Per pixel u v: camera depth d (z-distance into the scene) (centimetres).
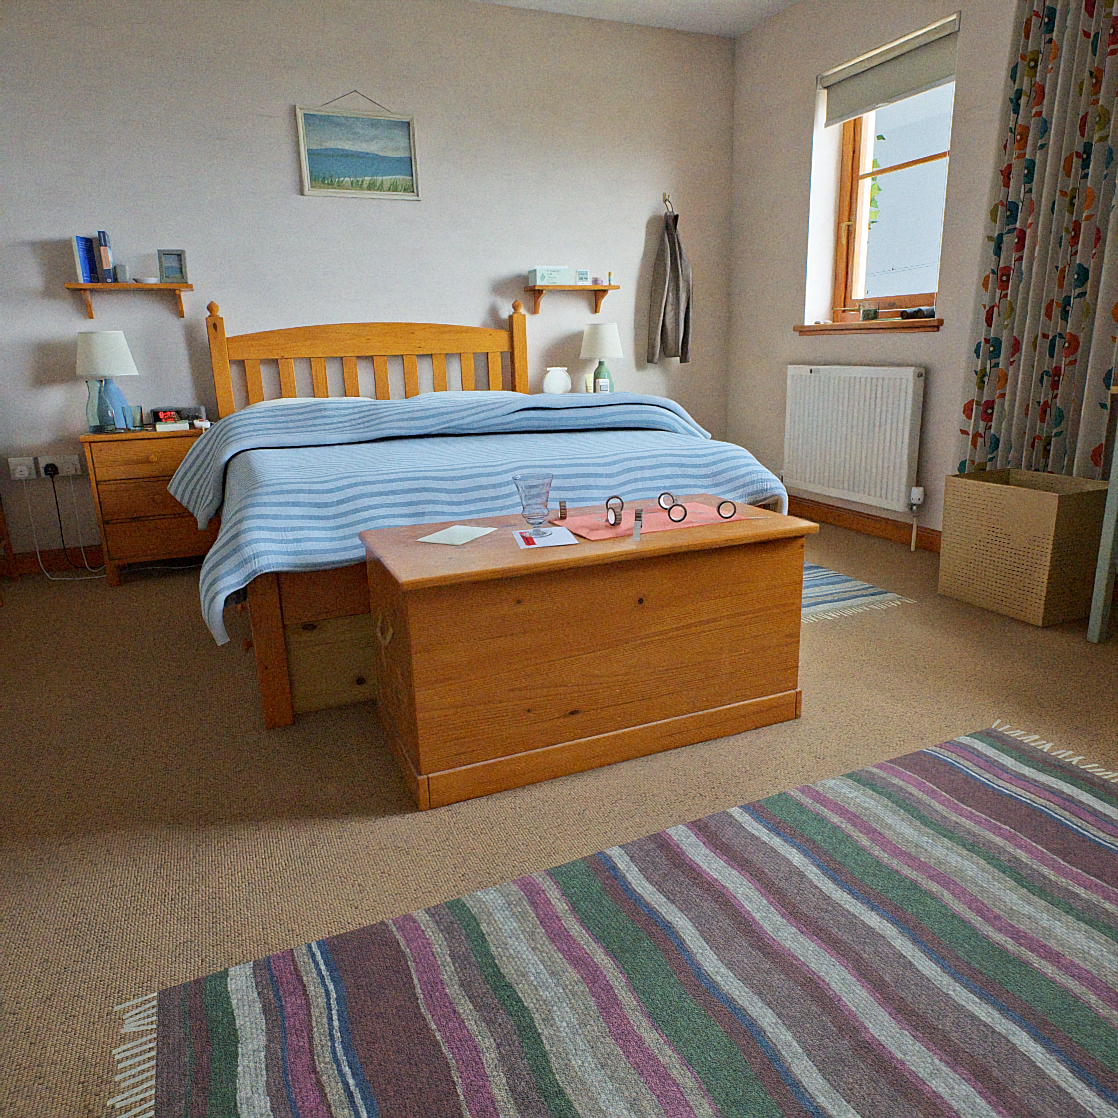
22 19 306.0
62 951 125.7
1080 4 255.3
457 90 372.6
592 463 220.6
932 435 336.6
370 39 353.9
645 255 427.4
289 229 357.6
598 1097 98.5
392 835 153.3
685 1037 106.7
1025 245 275.7
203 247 346.1
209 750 188.0
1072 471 273.6
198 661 242.5
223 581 178.2
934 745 181.4
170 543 328.0
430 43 363.7
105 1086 102.3
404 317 385.5
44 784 175.0
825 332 384.9
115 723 203.1
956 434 311.5
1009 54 275.7
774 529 178.3
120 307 338.9
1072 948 120.3
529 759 167.9
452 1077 101.8
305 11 341.9
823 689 211.7
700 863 141.9
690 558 173.8
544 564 157.0
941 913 128.2
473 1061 104.0
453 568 153.9
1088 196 255.9
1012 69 276.7
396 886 138.7
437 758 160.3
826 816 155.0
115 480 315.3
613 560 162.9
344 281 371.4
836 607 274.3
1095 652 231.2
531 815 158.6
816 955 120.2
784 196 401.5
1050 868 138.2
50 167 319.2
